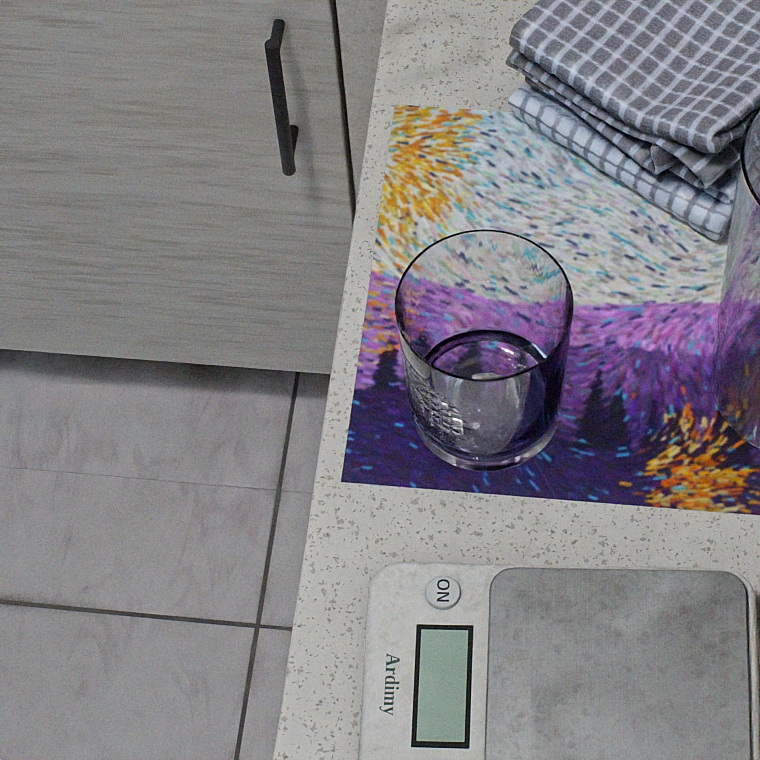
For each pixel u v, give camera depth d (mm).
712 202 1164
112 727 2019
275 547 2106
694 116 1125
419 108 1231
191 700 2029
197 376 2209
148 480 2151
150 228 1911
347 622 1072
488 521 1097
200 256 1938
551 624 1043
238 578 2091
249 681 2038
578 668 1031
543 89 1193
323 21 1650
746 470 1103
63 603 2087
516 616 1046
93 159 1834
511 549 1088
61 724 2023
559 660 1033
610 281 1165
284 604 2075
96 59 1720
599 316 1154
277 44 1628
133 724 2020
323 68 1697
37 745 2013
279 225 1884
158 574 2098
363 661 1061
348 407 1135
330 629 1071
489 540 1091
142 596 2087
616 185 1197
